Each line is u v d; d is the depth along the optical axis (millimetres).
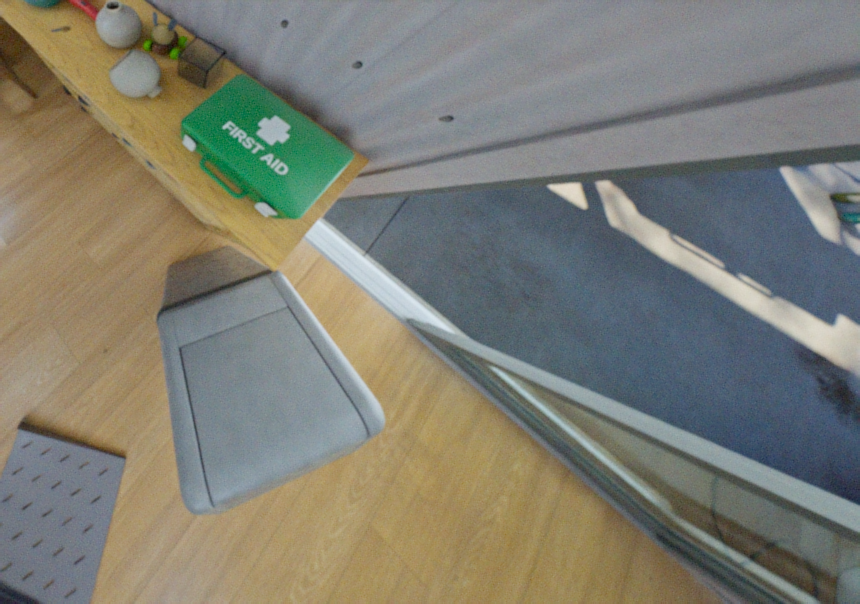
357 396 401
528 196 1325
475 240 1242
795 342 1081
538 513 892
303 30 415
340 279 1178
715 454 482
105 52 618
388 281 1171
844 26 152
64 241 1245
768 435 969
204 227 1269
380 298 1143
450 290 1159
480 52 288
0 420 990
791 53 167
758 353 1067
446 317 1119
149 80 490
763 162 208
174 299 679
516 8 241
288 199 391
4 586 826
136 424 985
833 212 1290
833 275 1179
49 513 888
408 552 858
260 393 430
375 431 378
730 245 1231
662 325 1106
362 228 1265
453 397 1014
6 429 980
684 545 783
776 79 180
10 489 911
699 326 1104
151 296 1153
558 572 841
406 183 492
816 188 1338
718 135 207
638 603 816
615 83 231
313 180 403
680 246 1230
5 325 1111
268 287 599
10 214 1296
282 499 907
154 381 1036
